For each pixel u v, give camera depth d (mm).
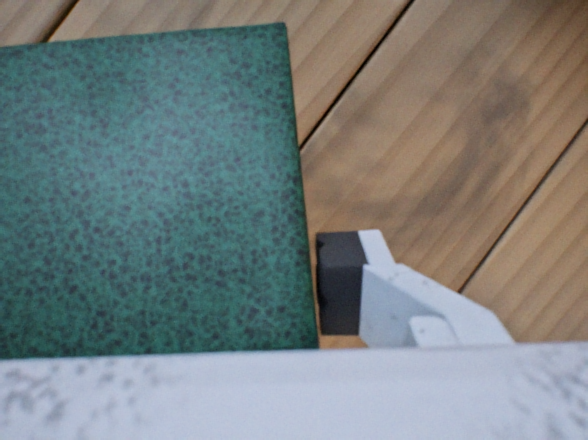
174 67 89
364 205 187
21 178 84
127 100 88
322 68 177
